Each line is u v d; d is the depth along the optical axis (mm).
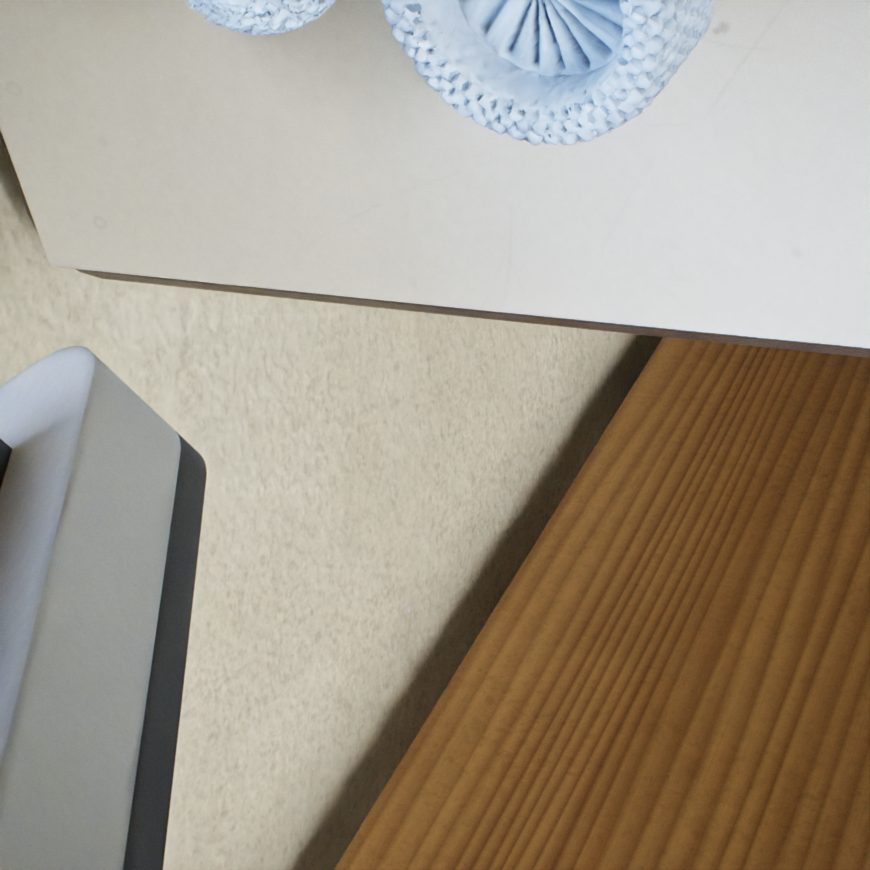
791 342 350
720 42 314
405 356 725
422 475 757
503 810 680
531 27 275
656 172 338
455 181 364
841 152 316
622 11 253
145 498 57
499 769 700
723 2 309
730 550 796
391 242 384
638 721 710
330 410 669
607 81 262
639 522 827
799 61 309
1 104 418
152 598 54
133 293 538
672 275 352
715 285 349
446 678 813
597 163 344
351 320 675
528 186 356
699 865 639
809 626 741
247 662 636
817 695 704
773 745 684
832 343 344
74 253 440
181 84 385
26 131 419
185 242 417
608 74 262
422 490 759
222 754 628
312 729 692
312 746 694
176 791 602
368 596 723
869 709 692
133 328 541
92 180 419
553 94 273
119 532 55
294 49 363
